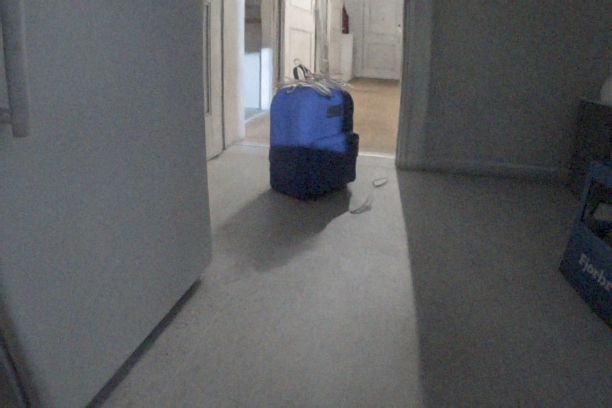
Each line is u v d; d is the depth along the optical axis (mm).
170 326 695
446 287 821
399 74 8565
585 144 1273
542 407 470
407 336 667
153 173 617
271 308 773
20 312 340
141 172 582
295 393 539
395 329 692
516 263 890
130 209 558
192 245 778
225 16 1865
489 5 1440
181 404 503
